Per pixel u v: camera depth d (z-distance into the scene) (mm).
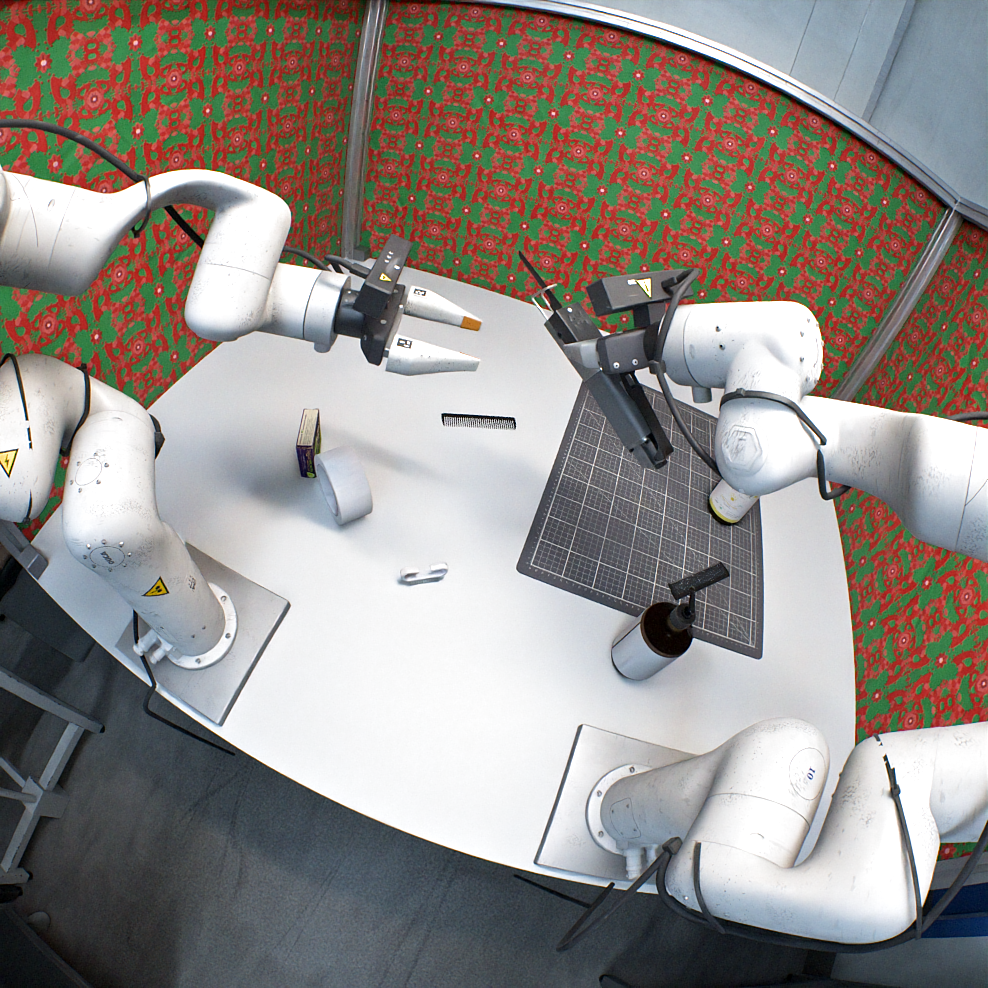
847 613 761
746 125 673
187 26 349
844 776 216
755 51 578
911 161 509
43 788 722
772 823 223
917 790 154
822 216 742
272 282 392
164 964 601
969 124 434
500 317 1137
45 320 440
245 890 859
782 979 761
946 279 604
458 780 502
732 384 319
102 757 958
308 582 627
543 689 595
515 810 487
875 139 528
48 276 199
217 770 1071
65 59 222
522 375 999
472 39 706
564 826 467
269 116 660
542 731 558
